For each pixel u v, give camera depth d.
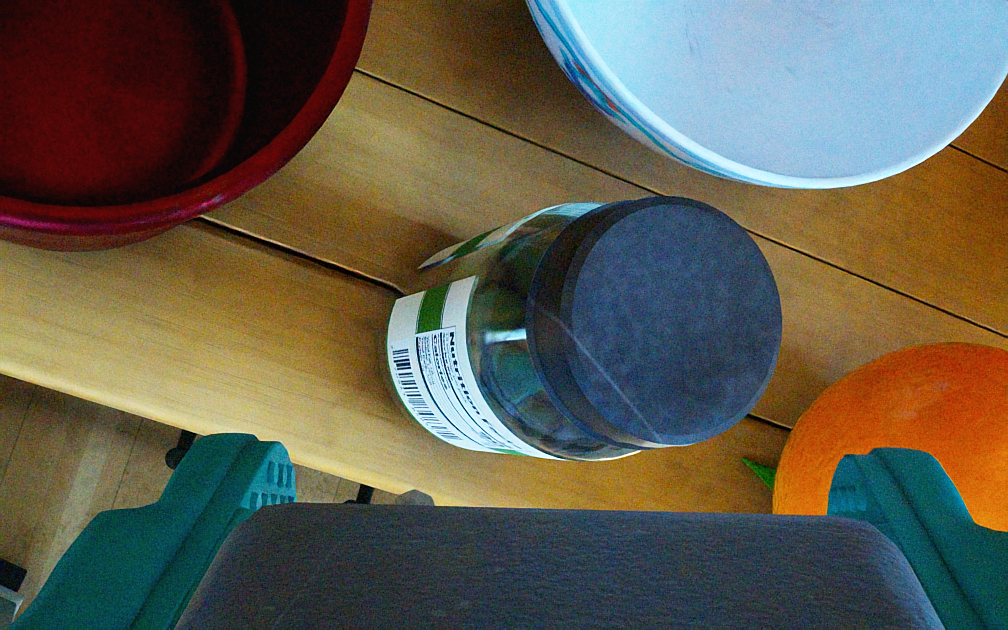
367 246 0.275
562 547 0.053
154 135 0.257
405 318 0.249
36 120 0.250
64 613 0.108
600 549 0.053
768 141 0.279
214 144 0.263
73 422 1.101
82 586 0.113
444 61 0.284
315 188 0.272
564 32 0.231
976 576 0.114
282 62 0.236
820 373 0.312
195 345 0.261
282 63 0.236
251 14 0.262
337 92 0.193
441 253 0.257
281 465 0.149
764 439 0.305
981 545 0.120
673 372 0.187
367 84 0.277
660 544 0.054
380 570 0.052
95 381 0.254
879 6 0.293
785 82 0.293
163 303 0.259
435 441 0.277
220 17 0.266
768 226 0.310
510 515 0.057
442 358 0.225
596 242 0.183
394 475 0.273
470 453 0.279
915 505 0.130
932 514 0.127
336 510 0.057
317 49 0.200
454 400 0.227
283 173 0.270
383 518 0.056
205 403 0.261
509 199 0.287
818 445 0.256
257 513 0.057
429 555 0.053
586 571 0.051
